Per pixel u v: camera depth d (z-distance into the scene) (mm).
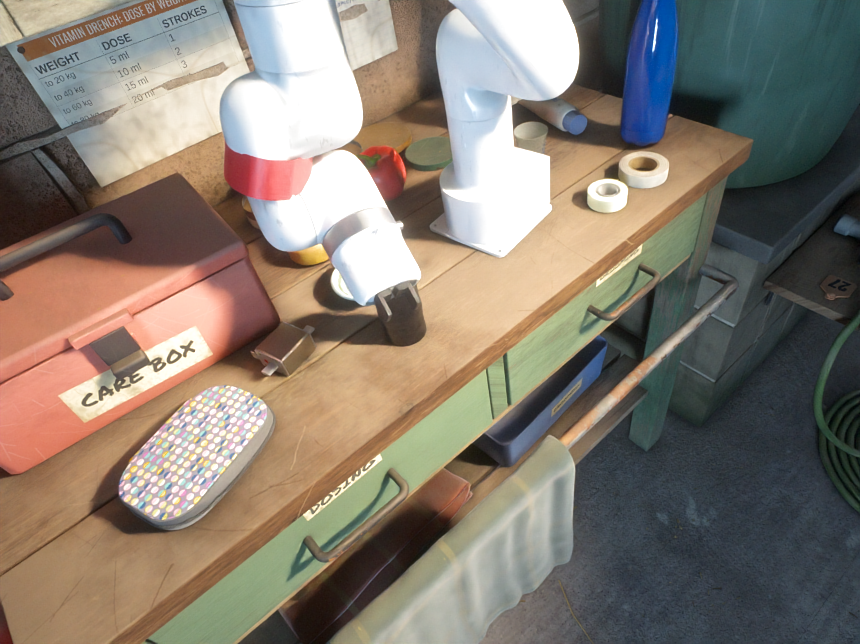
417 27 1042
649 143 889
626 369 1400
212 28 815
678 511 1394
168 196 719
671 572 1302
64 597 527
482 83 629
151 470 574
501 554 870
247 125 483
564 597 1295
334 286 739
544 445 844
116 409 652
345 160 574
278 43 456
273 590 659
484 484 1241
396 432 628
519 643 1244
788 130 1050
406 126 1027
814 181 1166
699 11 933
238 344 707
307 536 649
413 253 801
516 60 526
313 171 563
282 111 484
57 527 578
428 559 754
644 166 865
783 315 1520
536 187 770
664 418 1458
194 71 828
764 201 1143
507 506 799
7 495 612
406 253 579
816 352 1656
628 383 914
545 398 1366
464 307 715
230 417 607
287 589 677
